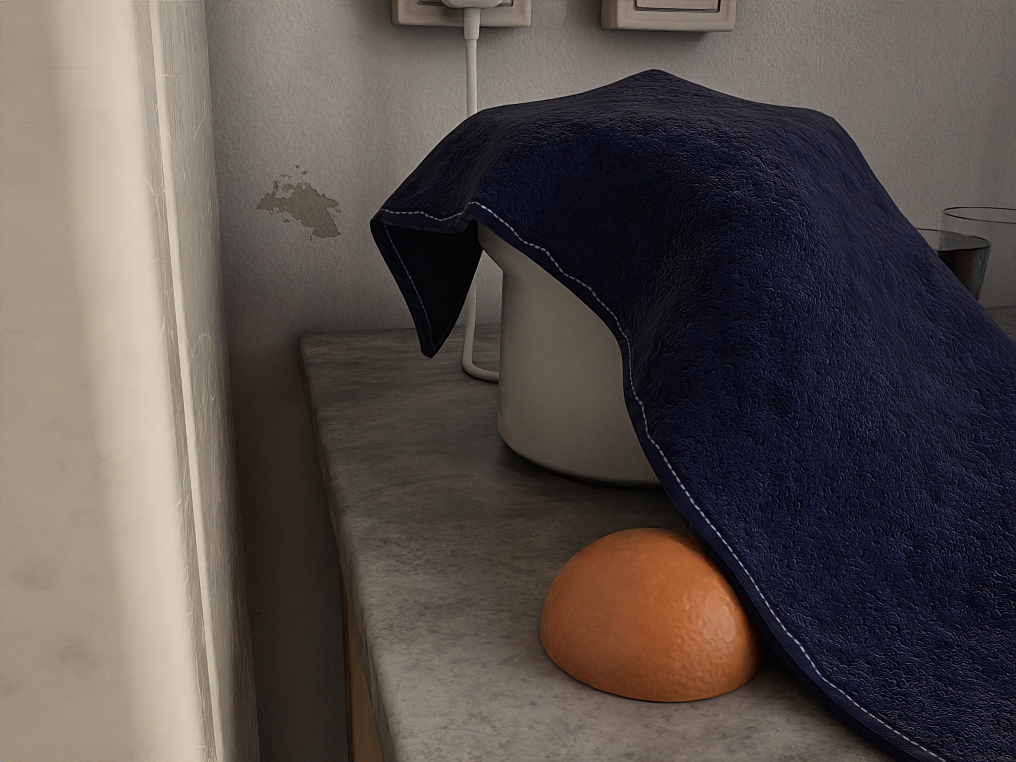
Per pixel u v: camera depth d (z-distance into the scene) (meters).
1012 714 0.285
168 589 0.181
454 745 0.277
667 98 0.418
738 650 0.303
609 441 0.434
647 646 0.296
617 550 0.319
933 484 0.343
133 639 0.179
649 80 0.436
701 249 0.358
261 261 0.669
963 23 0.745
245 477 0.711
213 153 0.586
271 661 0.759
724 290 0.347
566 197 0.390
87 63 0.150
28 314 0.157
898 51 0.739
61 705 0.178
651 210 0.377
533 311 0.441
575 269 0.397
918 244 0.401
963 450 0.356
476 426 0.517
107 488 0.169
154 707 0.184
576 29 0.675
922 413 0.357
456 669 0.312
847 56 0.730
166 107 0.217
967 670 0.302
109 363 0.164
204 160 0.427
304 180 0.660
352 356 0.634
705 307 0.349
